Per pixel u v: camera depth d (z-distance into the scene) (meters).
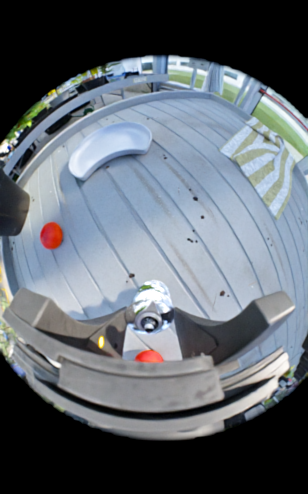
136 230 0.223
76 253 0.218
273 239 0.229
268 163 0.225
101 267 0.218
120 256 0.220
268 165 0.228
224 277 0.225
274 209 0.230
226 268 0.223
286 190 0.237
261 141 0.249
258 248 0.227
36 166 0.219
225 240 0.225
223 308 0.218
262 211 0.232
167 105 0.253
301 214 0.239
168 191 0.228
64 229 0.220
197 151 0.240
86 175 0.203
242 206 0.231
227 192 0.232
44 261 0.214
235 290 0.221
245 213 0.230
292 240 0.231
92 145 0.226
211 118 0.253
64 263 0.216
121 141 0.227
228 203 0.230
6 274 0.163
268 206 0.229
